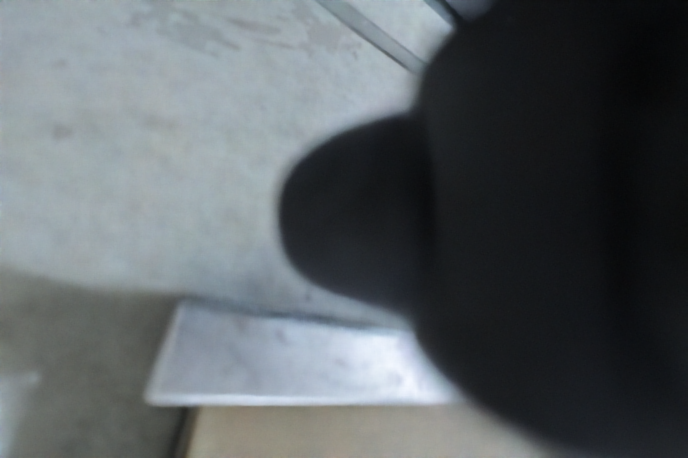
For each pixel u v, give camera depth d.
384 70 0.125
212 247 0.077
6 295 0.056
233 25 0.091
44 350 0.058
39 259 0.060
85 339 0.061
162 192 0.073
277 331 0.064
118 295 0.065
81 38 0.070
